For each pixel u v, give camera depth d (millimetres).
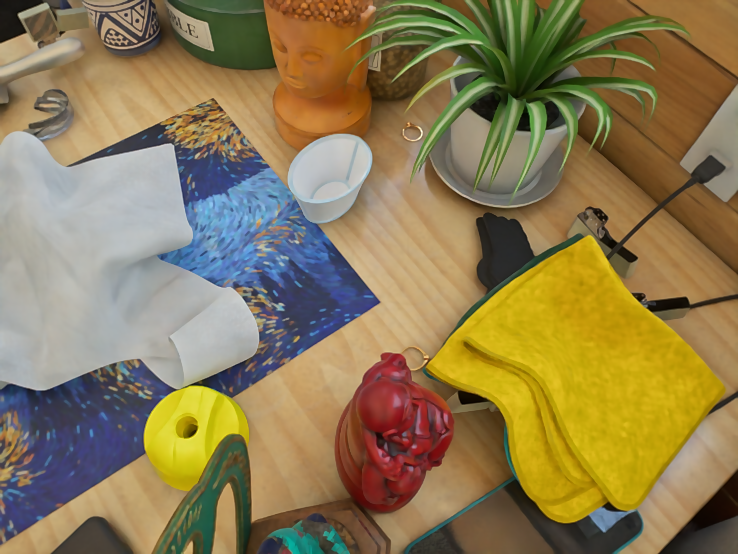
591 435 374
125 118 538
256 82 567
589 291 409
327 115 498
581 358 410
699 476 390
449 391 415
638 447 380
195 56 581
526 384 362
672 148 471
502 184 483
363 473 298
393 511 373
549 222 494
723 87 406
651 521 374
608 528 361
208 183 501
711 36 394
